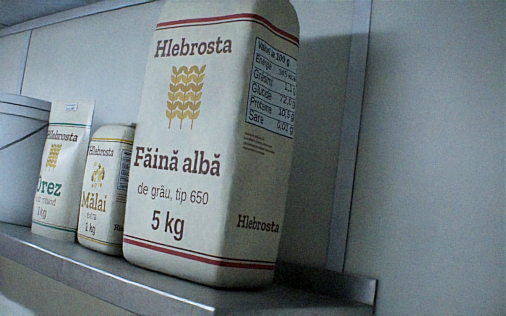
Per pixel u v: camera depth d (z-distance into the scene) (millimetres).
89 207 883
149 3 1181
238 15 726
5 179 1032
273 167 752
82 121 963
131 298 637
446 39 769
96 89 1258
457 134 744
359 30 856
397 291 769
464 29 754
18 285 1380
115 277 659
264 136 733
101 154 882
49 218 943
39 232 953
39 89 1425
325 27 898
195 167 727
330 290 827
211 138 719
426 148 770
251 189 721
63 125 983
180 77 763
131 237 782
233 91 711
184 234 727
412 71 797
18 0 1344
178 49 774
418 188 770
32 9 1408
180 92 760
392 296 773
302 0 933
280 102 760
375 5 847
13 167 1034
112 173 853
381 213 800
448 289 724
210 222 704
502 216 692
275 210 760
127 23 1219
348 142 844
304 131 899
